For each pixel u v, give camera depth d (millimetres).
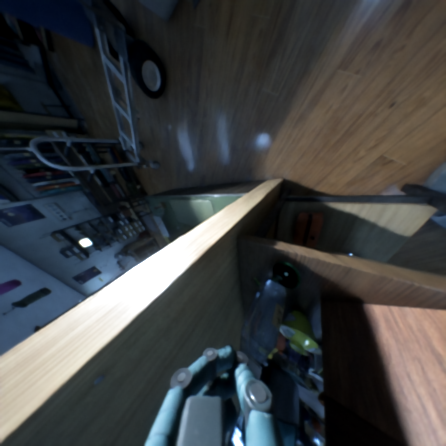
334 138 549
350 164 561
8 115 1786
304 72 504
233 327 505
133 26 829
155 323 161
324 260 208
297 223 595
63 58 1600
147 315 144
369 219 481
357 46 411
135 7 760
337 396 151
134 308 142
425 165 450
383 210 445
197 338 266
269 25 495
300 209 618
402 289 162
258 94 626
